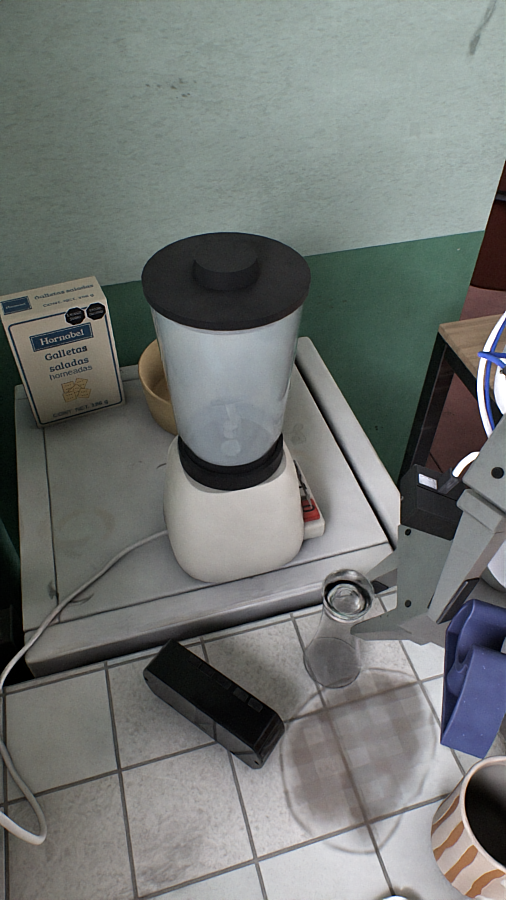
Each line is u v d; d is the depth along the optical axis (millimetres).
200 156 908
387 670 681
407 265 1149
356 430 923
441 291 1216
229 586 741
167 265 544
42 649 686
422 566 513
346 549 778
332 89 893
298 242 1054
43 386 876
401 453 1554
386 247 1108
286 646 700
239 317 491
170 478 707
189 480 669
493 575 470
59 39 762
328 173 981
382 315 1217
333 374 1294
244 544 698
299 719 645
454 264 1178
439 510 436
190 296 510
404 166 1009
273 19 811
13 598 1291
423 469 454
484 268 2271
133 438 910
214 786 601
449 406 2212
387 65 891
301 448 898
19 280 964
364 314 1203
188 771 610
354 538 789
